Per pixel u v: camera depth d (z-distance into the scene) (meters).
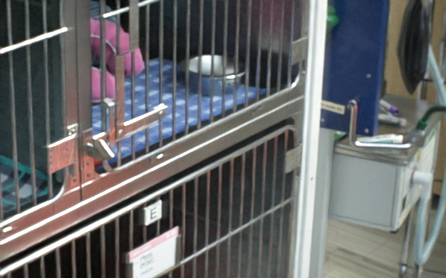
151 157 1.995
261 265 2.544
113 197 1.950
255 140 2.440
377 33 2.374
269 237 2.358
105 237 2.863
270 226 2.347
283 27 2.296
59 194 1.818
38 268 2.942
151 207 2.010
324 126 2.512
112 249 2.860
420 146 2.498
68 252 2.979
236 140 2.186
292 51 2.214
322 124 2.512
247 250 2.557
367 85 2.429
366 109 2.451
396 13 3.820
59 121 1.807
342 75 2.446
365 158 2.550
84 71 1.805
